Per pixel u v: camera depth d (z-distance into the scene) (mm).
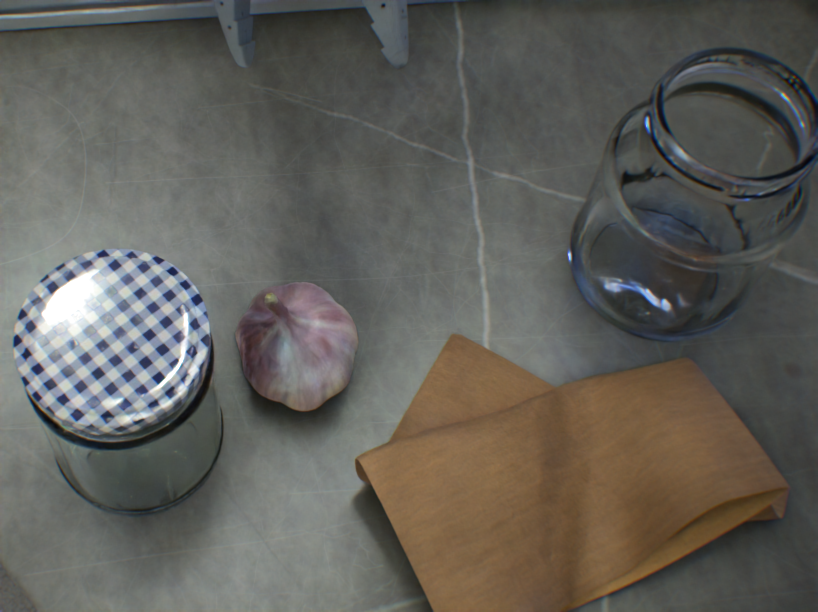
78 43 658
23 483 544
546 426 533
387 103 638
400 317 581
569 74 646
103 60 652
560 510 523
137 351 448
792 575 523
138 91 643
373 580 523
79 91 643
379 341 575
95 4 654
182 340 450
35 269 594
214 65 650
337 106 638
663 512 508
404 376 567
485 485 512
